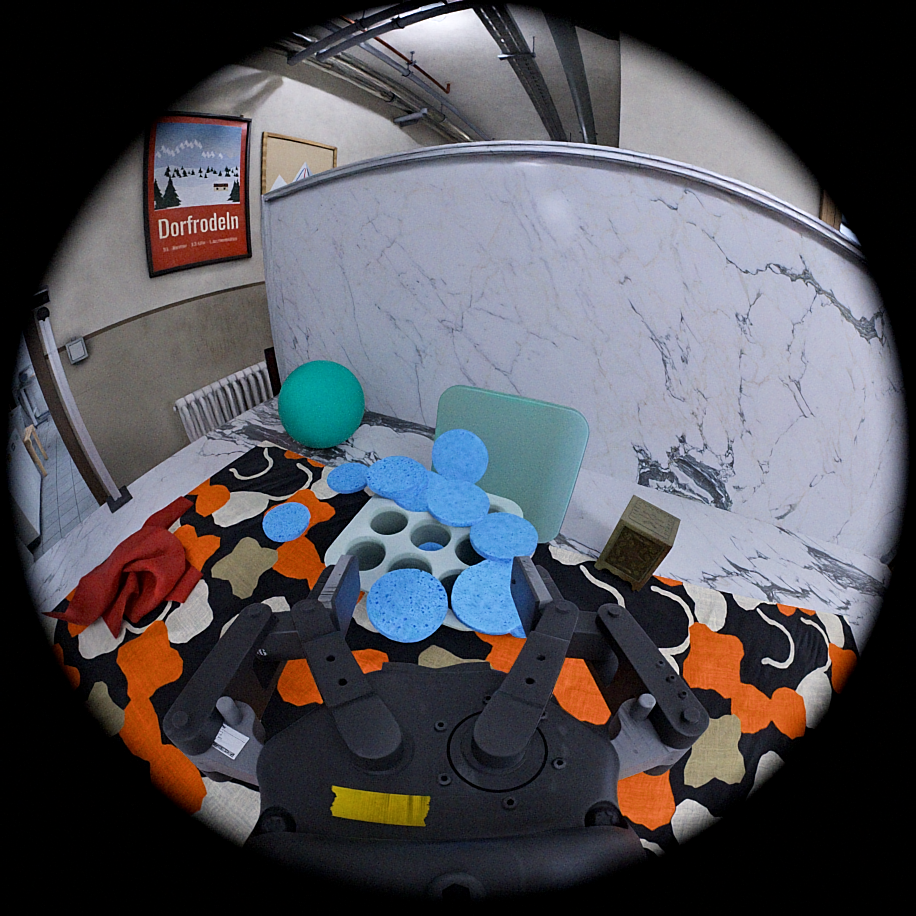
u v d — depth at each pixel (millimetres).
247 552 384
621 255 386
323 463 577
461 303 537
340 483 517
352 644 300
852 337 232
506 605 273
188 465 535
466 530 374
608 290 424
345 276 596
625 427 527
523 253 448
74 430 606
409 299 572
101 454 736
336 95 970
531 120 1576
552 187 369
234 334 1220
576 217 382
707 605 333
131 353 775
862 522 322
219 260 976
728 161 290
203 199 768
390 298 586
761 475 434
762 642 262
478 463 419
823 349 277
